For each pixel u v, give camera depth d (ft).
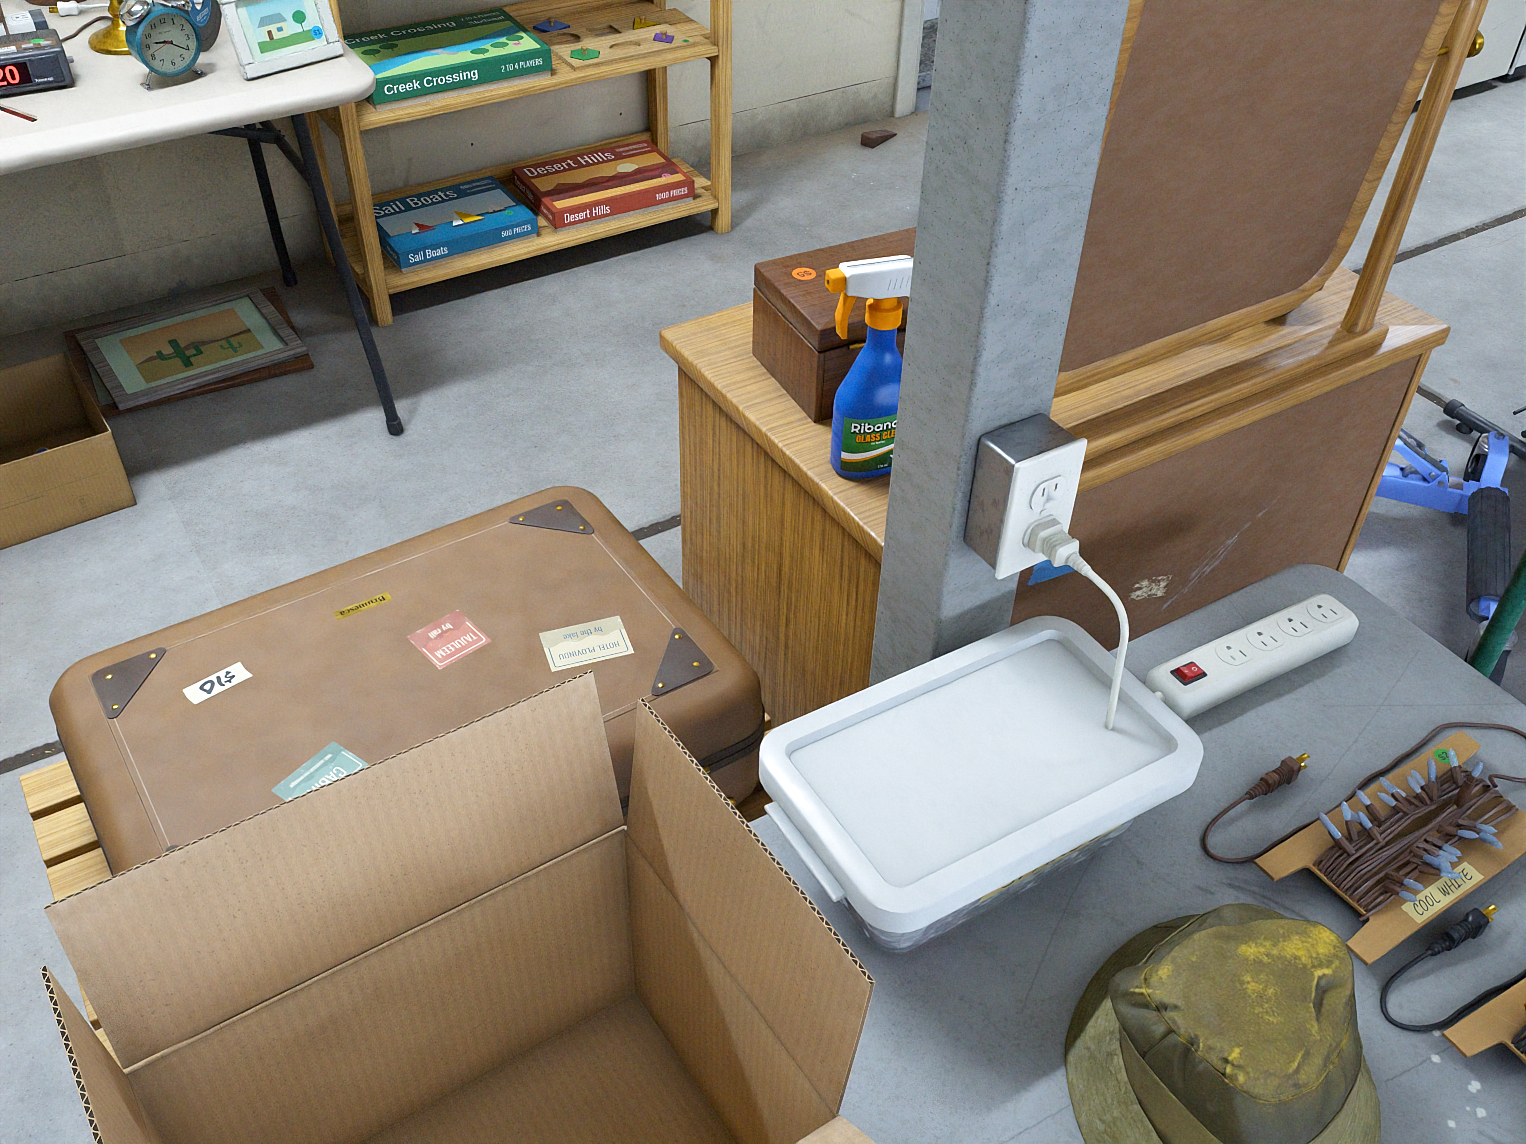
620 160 11.400
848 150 12.749
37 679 7.584
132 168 9.918
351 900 2.730
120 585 8.160
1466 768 4.002
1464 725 4.234
